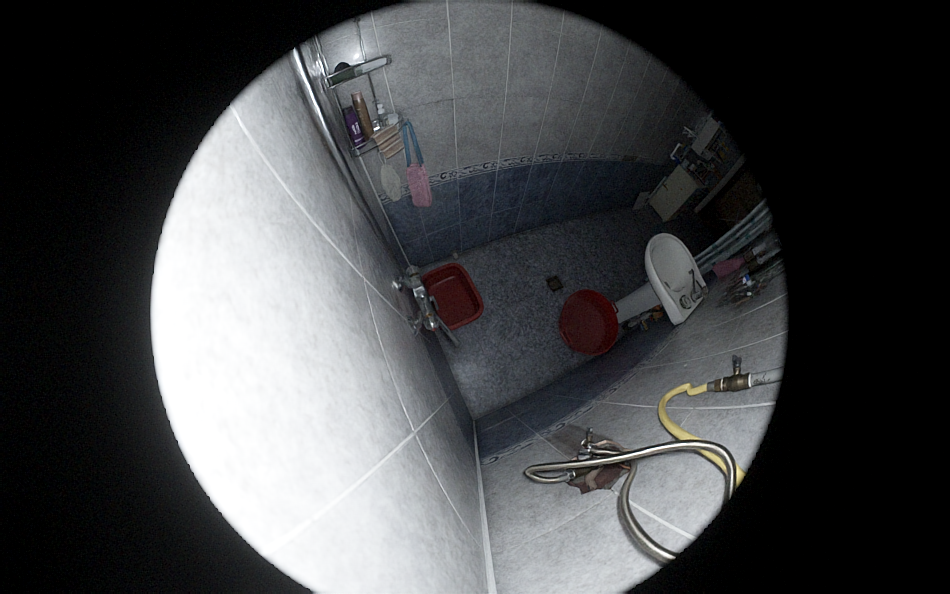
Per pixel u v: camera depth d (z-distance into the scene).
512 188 1.279
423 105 0.577
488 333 1.596
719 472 0.080
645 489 0.172
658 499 0.135
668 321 1.003
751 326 0.223
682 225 2.084
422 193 0.887
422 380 0.463
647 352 0.794
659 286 0.831
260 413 0.060
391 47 0.278
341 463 0.099
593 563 0.097
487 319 1.628
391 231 1.140
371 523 0.082
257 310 0.081
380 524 0.088
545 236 1.867
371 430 0.159
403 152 0.767
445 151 0.849
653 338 0.926
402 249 1.429
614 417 0.472
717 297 0.616
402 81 0.439
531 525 0.233
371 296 0.336
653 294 1.067
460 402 1.118
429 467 0.235
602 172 1.345
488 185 1.184
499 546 0.203
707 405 0.215
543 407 0.966
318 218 0.199
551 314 1.644
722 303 0.494
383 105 0.510
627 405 0.487
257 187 0.085
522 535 0.215
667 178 1.522
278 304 0.103
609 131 0.905
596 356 1.488
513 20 0.224
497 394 1.463
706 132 0.649
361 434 0.141
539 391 1.386
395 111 0.558
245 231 0.076
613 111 0.729
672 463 0.177
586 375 1.125
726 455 0.063
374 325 0.299
